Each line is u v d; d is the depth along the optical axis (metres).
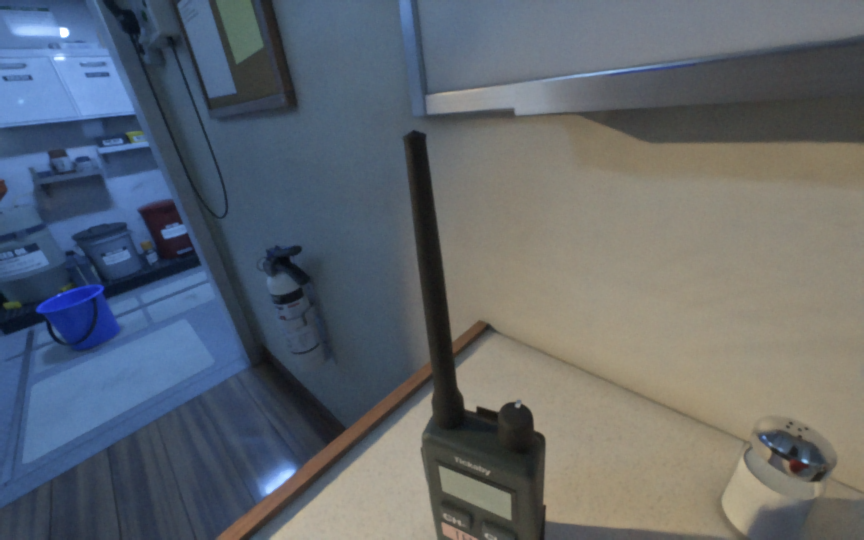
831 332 0.218
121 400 1.468
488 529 0.176
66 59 2.259
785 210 0.212
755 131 0.208
